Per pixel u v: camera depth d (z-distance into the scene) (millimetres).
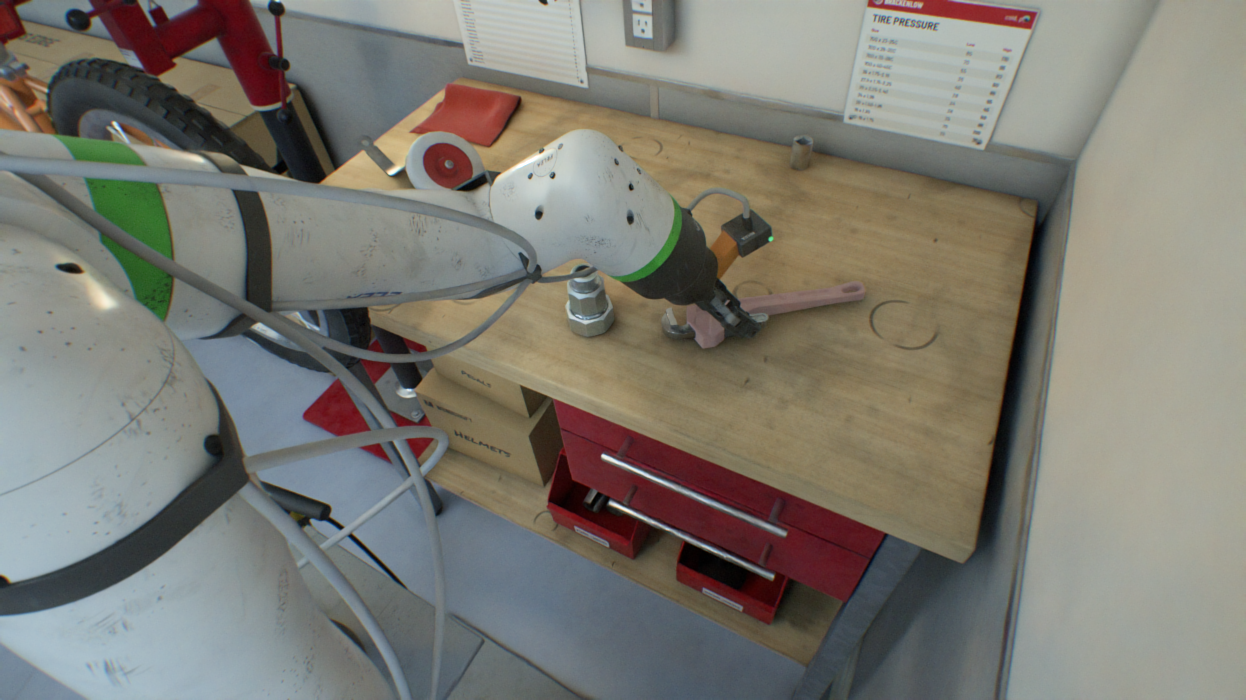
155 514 222
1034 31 818
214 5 1092
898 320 820
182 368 231
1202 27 555
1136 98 692
